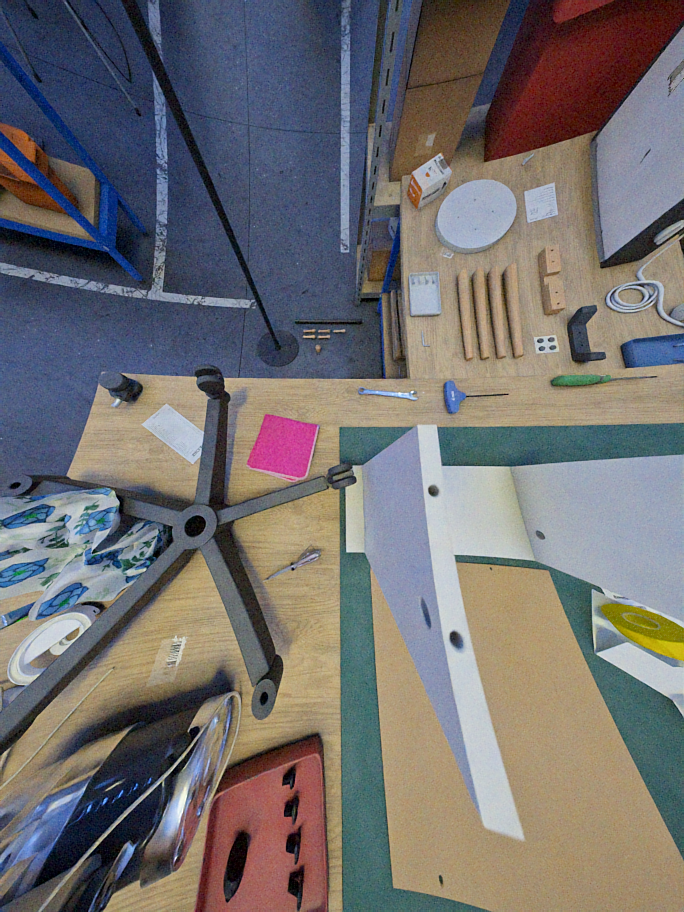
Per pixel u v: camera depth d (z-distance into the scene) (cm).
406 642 19.2
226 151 194.2
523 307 88.0
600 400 53.9
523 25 107.5
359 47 213.9
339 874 37.4
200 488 41.7
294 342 155.9
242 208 184.0
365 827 37.7
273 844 37.6
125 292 164.0
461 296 87.0
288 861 37.3
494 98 117.2
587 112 107.2
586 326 85.4
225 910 36.9
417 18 92.9
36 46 201.1
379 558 29.4
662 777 40.0
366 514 41.1
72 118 192.1
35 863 31.8
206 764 34.5
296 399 54.0
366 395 54.4
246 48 212.1
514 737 39.5
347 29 216.6
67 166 153.9
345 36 215.5
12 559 40.0
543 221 96.5
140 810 32.1
